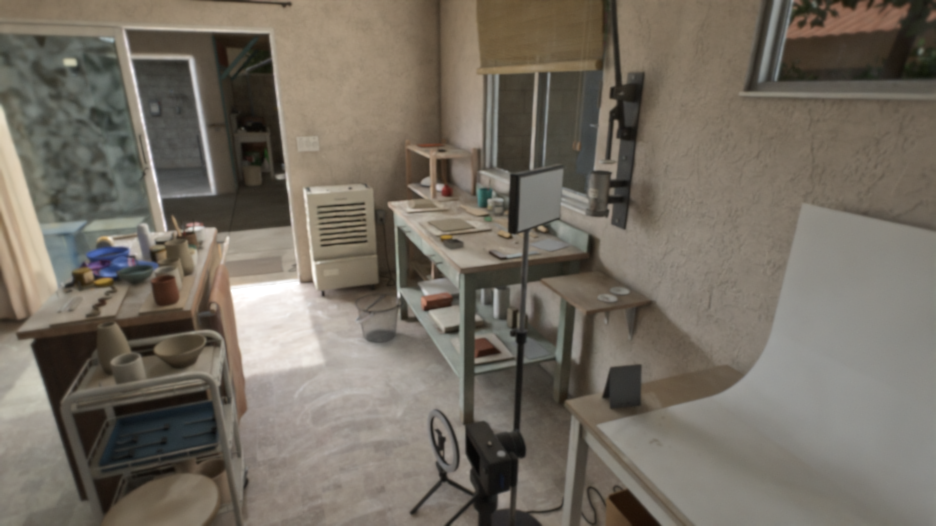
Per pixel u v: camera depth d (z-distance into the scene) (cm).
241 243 565.1
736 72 165.1
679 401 157.5
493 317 325.4
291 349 339.8
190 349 189.1
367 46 406.9
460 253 249.7
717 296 182.9
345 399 285.9
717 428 144.8
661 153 200.5
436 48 425.2
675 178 195.1
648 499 129.5
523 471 232.8
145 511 153.3
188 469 199.1
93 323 185.4
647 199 211.0
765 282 164.1
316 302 412.6
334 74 405.4
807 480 126.1
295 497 218.5
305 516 209.0
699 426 145.6
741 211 169.3
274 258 516.0
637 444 138.3
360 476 230.0
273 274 473.3
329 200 402.8
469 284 237.6
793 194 151.9
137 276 216.6
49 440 254.3
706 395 160.5
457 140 412.7
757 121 160.1
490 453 89.8
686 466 130.5
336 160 427.6
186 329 197.7
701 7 174.9
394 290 436.2
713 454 134.7
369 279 428.7
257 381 303.4
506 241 268.6
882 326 129.2
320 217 432.9
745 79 162.6
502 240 270.3
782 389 151.7
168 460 176.7
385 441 252.4
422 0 409.4
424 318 324.1
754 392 156.2
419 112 437.7
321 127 415.1
